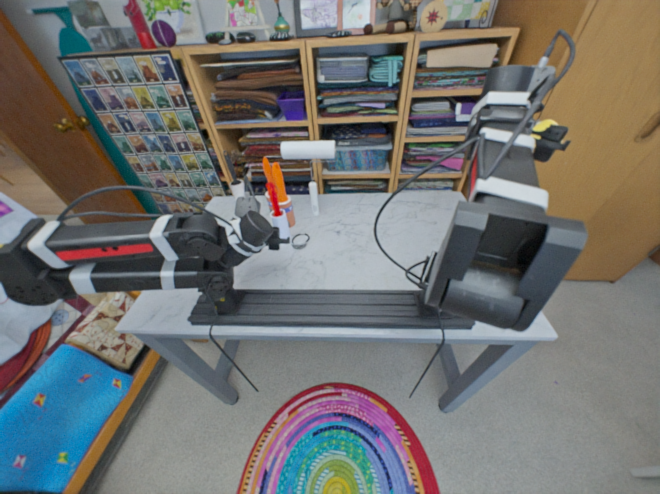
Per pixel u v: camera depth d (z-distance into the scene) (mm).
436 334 532
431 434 983
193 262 482
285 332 553
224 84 1102
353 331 546
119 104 1162
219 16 1192
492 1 1102
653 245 1246
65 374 795
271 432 1008
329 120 1173
